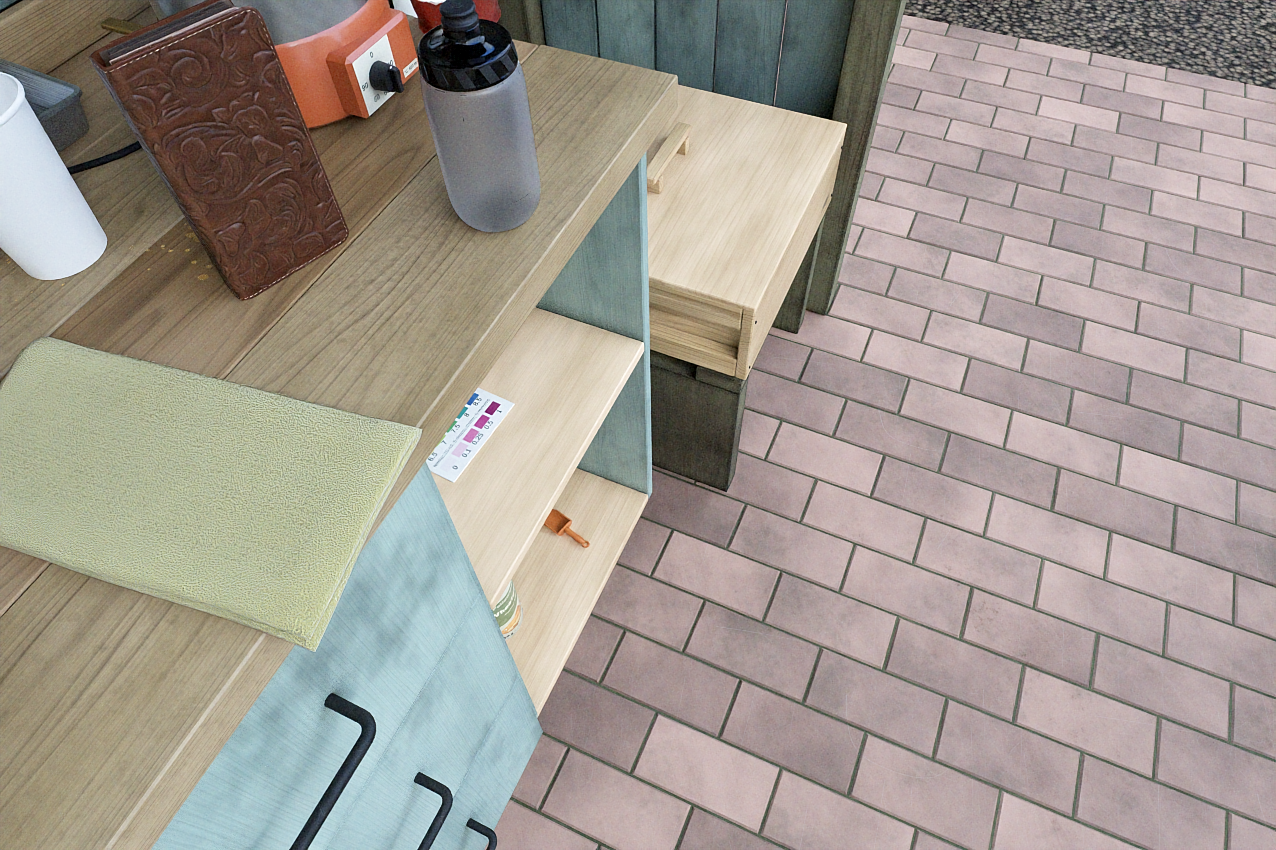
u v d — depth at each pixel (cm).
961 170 202.2
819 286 168.2
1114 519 144.1
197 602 45.9
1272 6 245.7
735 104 137.2
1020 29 240.5
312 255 62.5
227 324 59.3
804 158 128.2
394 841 76.7
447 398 55.9
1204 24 240.3
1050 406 158.9
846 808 117.6
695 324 121.1
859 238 188.9
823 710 126.0
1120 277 179.2
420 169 69.6
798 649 131.6
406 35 72.2
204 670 44.1
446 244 63.8
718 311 113.0
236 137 52.8
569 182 67.9
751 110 136.1
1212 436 154.0
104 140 73.1
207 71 49.1
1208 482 148.1
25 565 48.1
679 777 120.7
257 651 45.1
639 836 116.1
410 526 59.1
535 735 113.4
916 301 176.3
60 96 72.8
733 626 134.2
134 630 45.6
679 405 133.9
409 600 62.9
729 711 126.5
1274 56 229.6
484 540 90.0
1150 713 124.7
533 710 108.6
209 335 58.7
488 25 55.4
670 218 120.6
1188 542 141.1
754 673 129.5
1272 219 189.2
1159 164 201.9
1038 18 244.0
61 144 71.7
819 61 136.4
